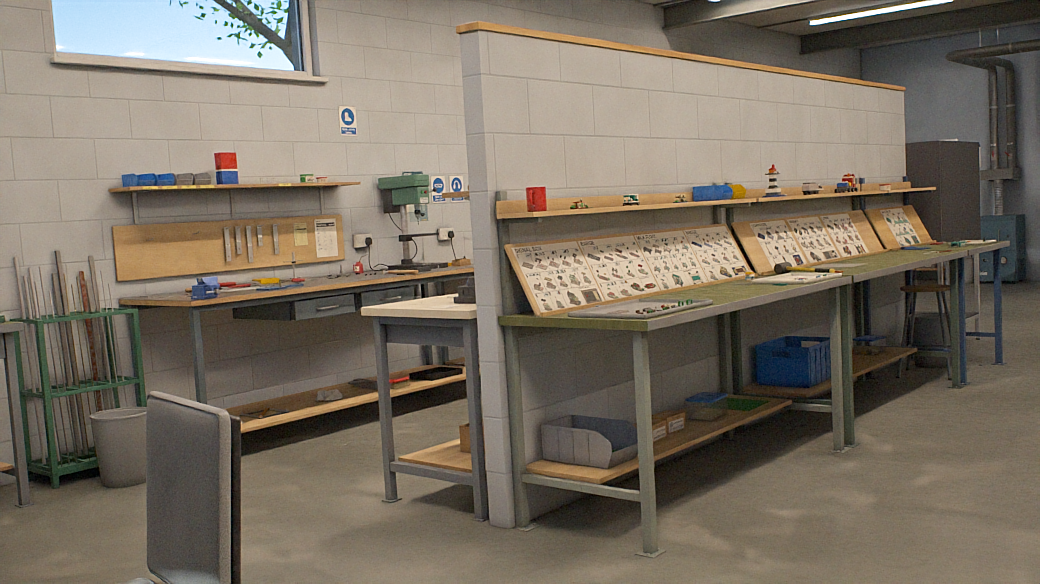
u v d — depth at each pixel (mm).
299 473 5136
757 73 5624
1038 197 12642
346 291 6073
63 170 5469
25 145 5314
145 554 3992
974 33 12927
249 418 5835
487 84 3916
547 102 4201
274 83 6511
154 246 5860
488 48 3919
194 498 2154
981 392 6148
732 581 3357
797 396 5244
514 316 3922
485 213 3945
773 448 5085
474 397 4131
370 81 7132
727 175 5376
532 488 4152
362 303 6164
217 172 6076
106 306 5463
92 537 4256
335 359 6917
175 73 5973
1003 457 4673
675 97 4968
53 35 5495
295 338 6658
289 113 6603
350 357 7018
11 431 4794
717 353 5313
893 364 7268
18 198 5289
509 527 4044
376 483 4856
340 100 6927
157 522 2313
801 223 5914
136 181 5585
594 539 3859
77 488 5093
